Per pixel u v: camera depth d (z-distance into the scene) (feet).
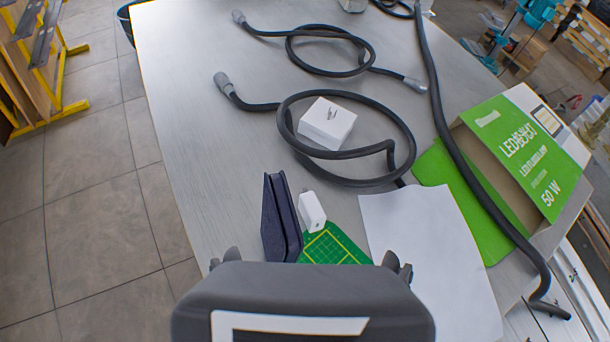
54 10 3.985
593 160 3.162
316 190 1.546
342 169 1.644
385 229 1.466
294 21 2.514
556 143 1.854
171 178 1.467
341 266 0.223
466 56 2.710
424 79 2.288
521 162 1.641
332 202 1.519
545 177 1.608
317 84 2.026
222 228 1.361
